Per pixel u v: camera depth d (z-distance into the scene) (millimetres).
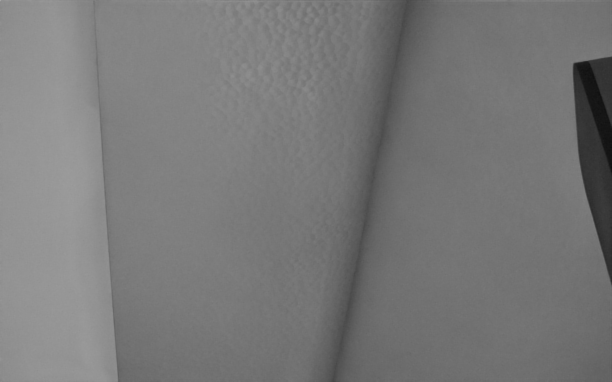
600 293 211
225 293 241
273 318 248
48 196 216
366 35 193
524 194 203
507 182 204
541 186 200
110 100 199
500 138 198
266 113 204
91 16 186
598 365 224
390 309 242
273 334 253
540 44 181
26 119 202
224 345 254
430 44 192
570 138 191
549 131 192
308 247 232
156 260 231
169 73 195
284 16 188
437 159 208
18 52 191
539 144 195
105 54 192
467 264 222
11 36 188
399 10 193
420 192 215
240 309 245
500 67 188
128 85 197
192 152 210
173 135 206
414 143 208
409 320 241
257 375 264
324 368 268
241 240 229
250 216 224
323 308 248
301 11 188
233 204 221
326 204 223
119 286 237
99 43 190
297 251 233
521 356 232
